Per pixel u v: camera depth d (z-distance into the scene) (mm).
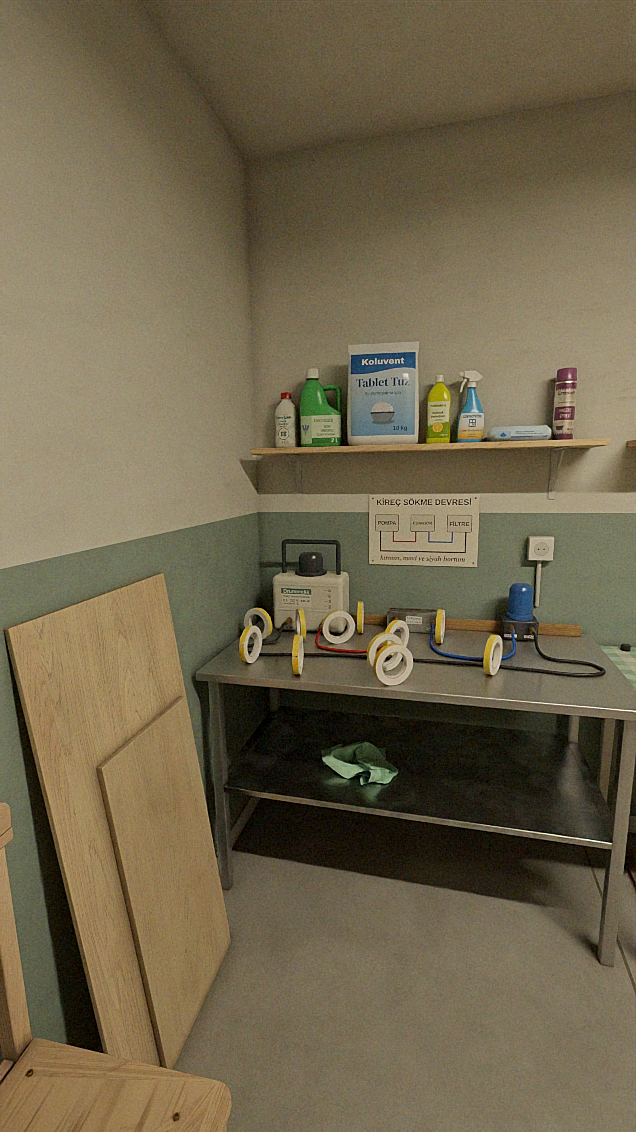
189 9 1282
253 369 2033
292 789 1640
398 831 2011
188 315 1524
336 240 1872
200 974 1367
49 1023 1052
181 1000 1275
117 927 1106
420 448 1719
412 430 1797
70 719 1032
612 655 1778
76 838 1018
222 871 1731
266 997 1383
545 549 1848
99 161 1126
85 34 1074
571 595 1891
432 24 1336
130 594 1258
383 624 2032
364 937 1557
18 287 926
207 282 1635
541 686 1441
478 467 1891
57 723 999
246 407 1976
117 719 1169
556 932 1563
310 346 1963
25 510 956
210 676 1575
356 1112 1132
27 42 931
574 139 1643
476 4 1281
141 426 1308
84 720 1069
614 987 1395
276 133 1756
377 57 1440
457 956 1491
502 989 1394
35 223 960
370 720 2085
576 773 1701
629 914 1621
